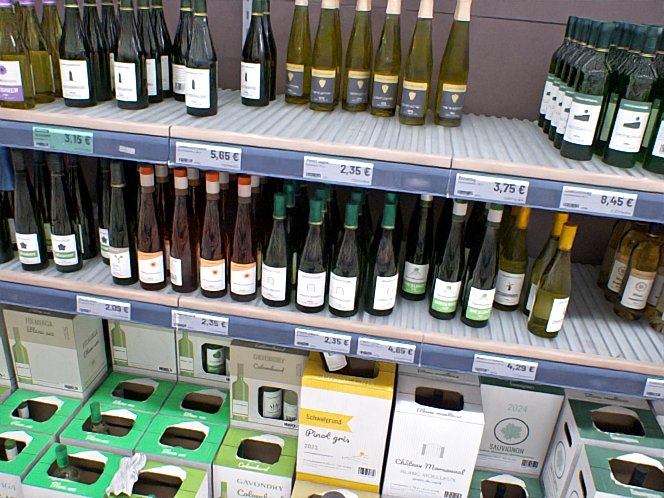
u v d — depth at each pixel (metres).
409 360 1.433
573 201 1.208
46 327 1.844
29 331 1.862
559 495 1.598
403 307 1.551
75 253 1.576
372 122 1.562
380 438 1.596
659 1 1.587
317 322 1.442
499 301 1.560
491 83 1.745
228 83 1.868
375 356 1.443
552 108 1.535
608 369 1.374
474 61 1.727
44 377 1.934
